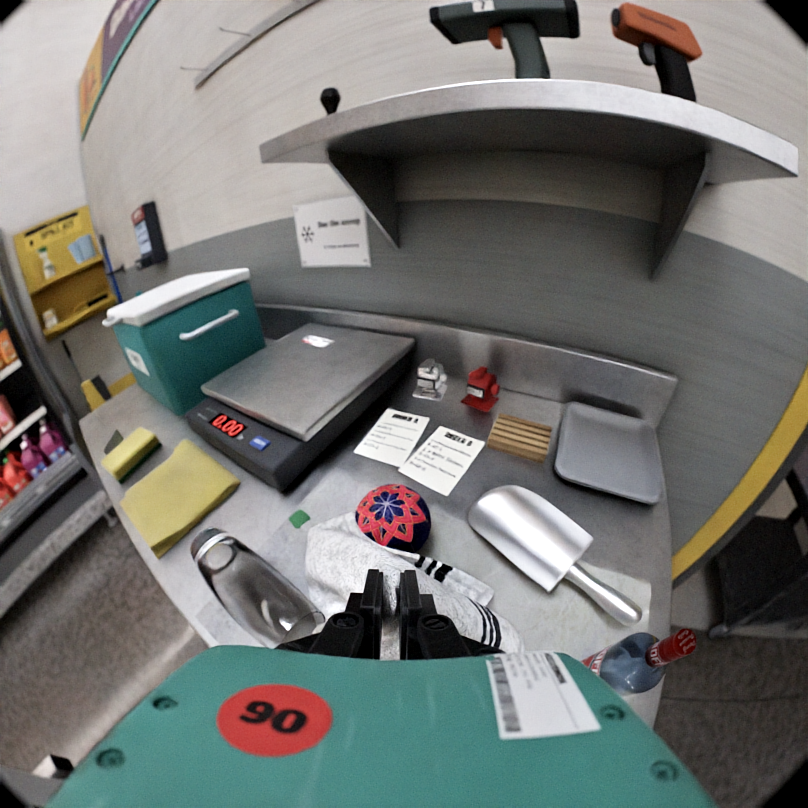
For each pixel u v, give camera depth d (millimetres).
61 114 695
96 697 492
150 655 740
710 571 806
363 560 174
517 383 518
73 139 912
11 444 1107
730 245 233
